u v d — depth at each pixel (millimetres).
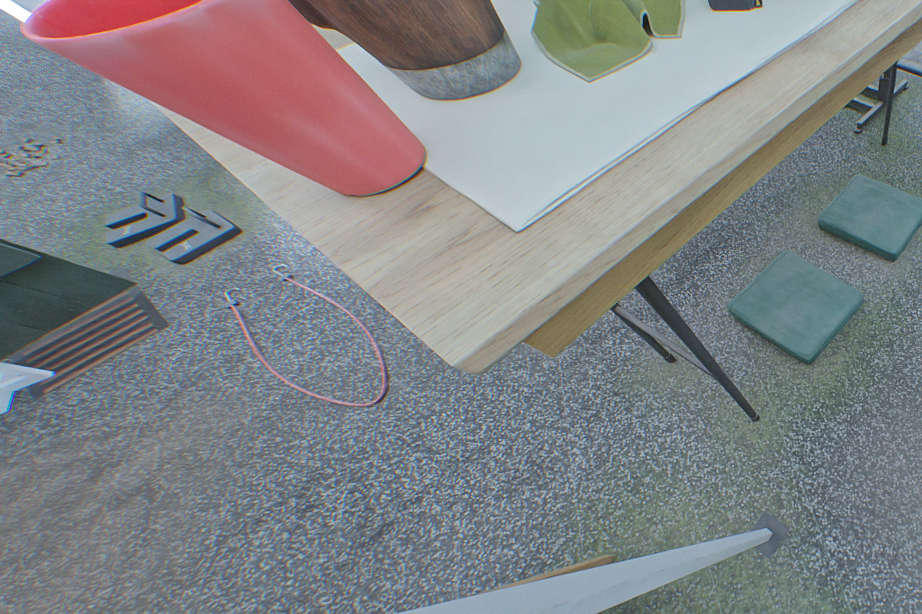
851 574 782
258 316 1074
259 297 1106
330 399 949
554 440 911
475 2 272
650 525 824
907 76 1712
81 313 1049
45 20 168
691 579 776
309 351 1022
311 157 218
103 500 841
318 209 244
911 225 1190
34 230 1226
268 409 943
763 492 858
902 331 1065
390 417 936
